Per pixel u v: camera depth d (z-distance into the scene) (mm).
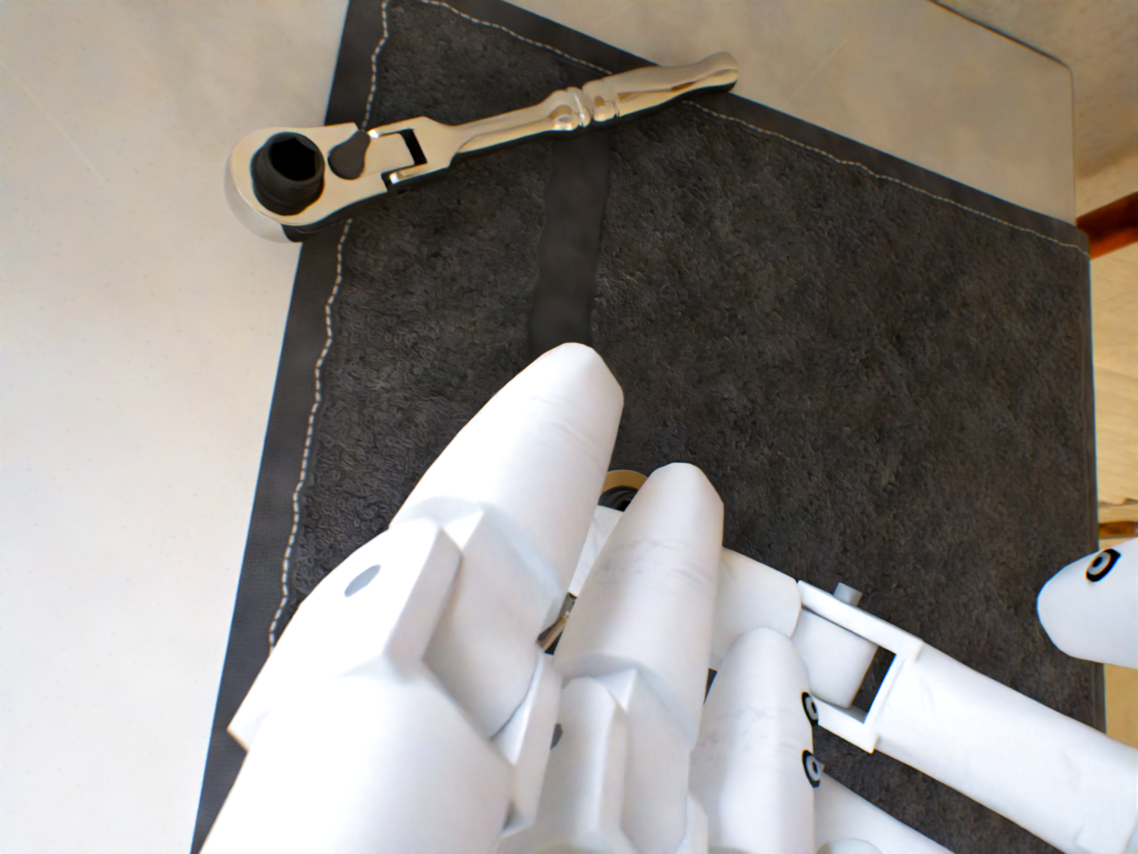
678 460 253
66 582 191
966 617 285
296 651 51
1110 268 502
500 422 69
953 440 298
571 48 264
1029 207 342
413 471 221
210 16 226
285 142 198
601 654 71
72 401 197
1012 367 315
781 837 76
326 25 238
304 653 50
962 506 294
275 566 204
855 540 273
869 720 100
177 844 190
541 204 250
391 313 227
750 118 288
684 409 257
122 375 203
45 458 193
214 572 203
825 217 293
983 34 350
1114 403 798
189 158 217
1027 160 346
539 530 63
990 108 343
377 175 214
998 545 297
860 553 273
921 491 288
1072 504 312
